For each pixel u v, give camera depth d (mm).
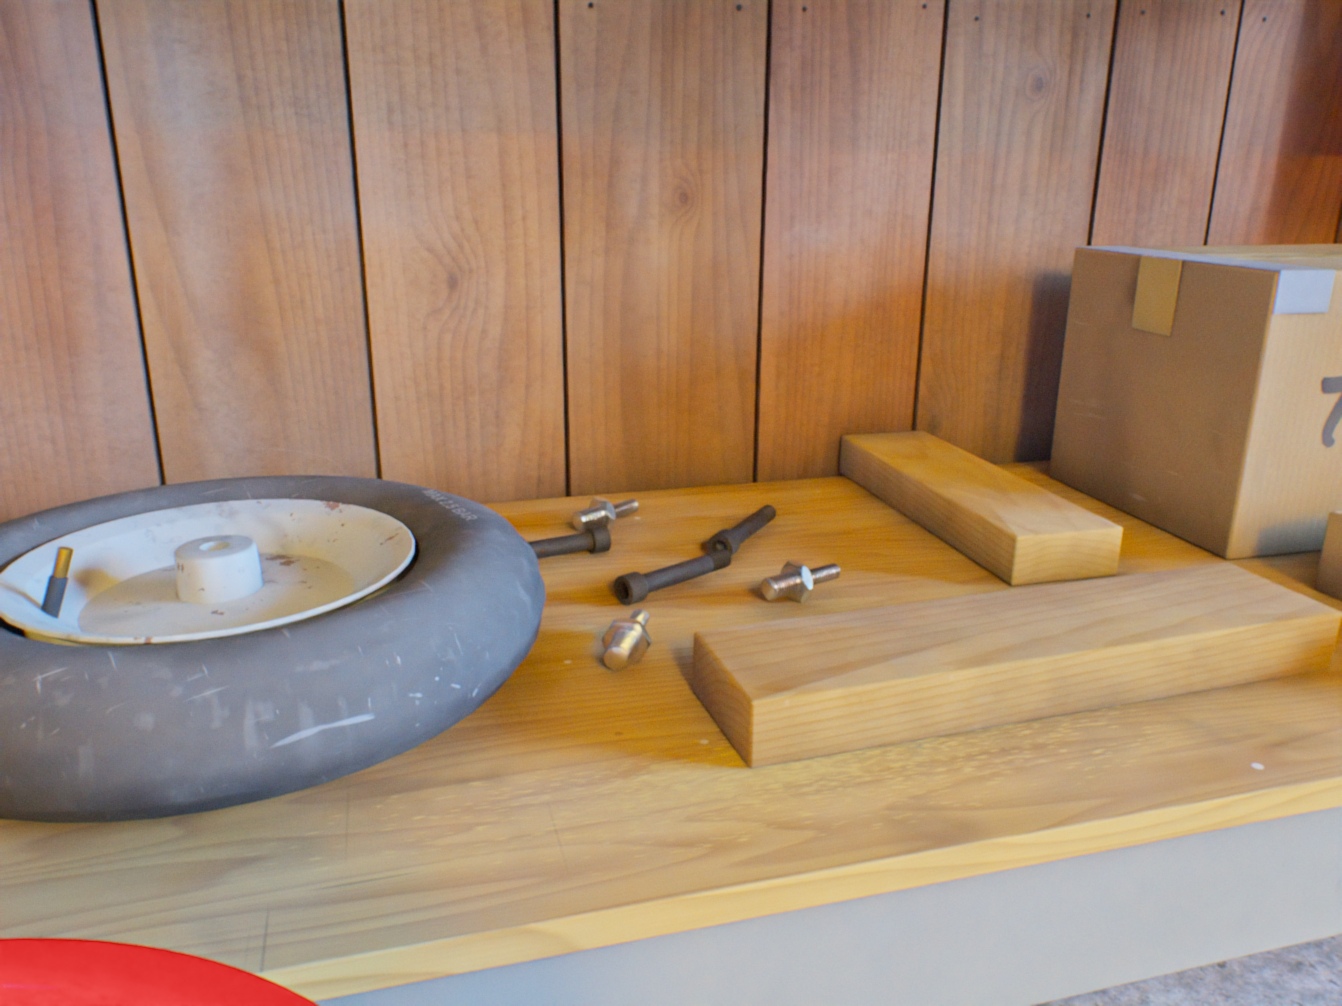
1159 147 1049
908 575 790
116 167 814
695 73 906
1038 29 979
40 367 835
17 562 607
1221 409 816
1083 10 986
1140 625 614
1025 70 987
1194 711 595
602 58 882
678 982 460
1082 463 987
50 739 448
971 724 570
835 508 944
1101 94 1016
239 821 489
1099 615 627
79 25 776
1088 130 1023
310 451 910
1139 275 892
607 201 918
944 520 856
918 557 827
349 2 819
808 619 618
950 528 848
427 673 515
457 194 882
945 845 476
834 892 463
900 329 1030
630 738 562
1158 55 1020
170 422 873
